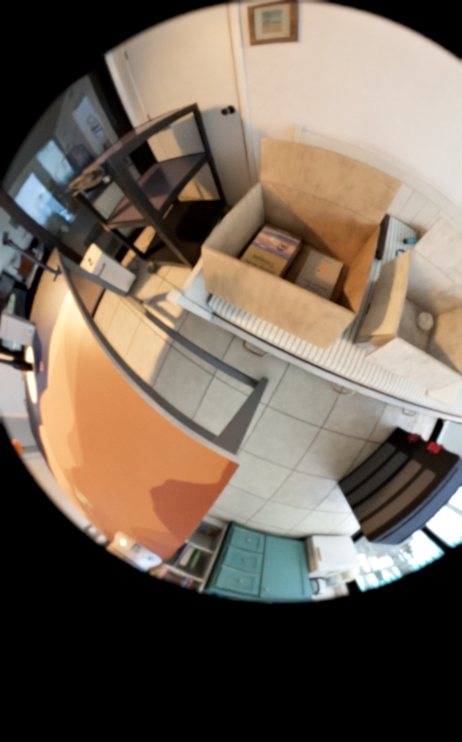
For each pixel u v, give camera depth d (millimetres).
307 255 675
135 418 182
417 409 579
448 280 389
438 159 359
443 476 244
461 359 332
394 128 371
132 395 194
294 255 619
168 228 736
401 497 320
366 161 580
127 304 1203
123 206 696
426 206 588
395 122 341
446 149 288
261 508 684
